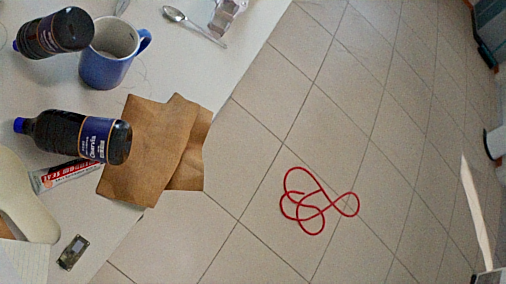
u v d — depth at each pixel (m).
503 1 2.096
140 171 0.591
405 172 1.811
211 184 1.610
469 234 1.774
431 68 2.177
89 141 0.535
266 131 1.732
